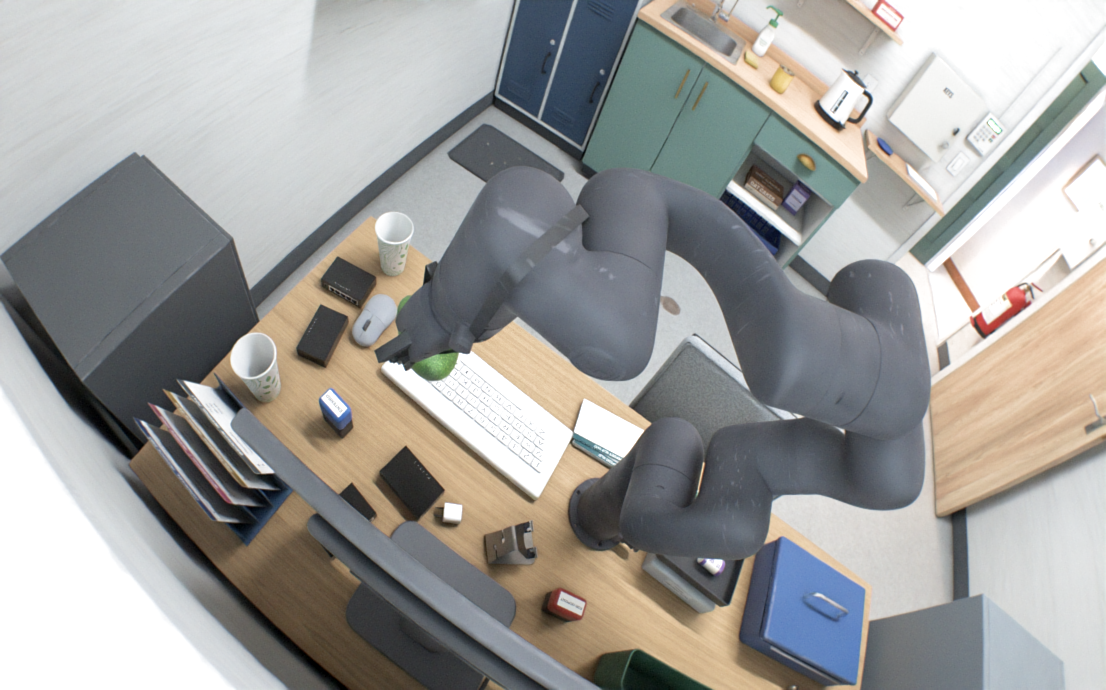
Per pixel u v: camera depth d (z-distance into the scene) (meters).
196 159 1.057
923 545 1.985
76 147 0.724
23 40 0.525
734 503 0.489
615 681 0.620
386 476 0.757
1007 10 1.353
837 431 0.476
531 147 2.552
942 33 1.577
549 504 0.841
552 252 0.278
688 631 0.785
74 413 0.614
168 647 0.183
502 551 0.728
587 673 0.707
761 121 1.844
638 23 1.855
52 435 0.402
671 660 0.751
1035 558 1.520
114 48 0.700
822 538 1.838
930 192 1.903
